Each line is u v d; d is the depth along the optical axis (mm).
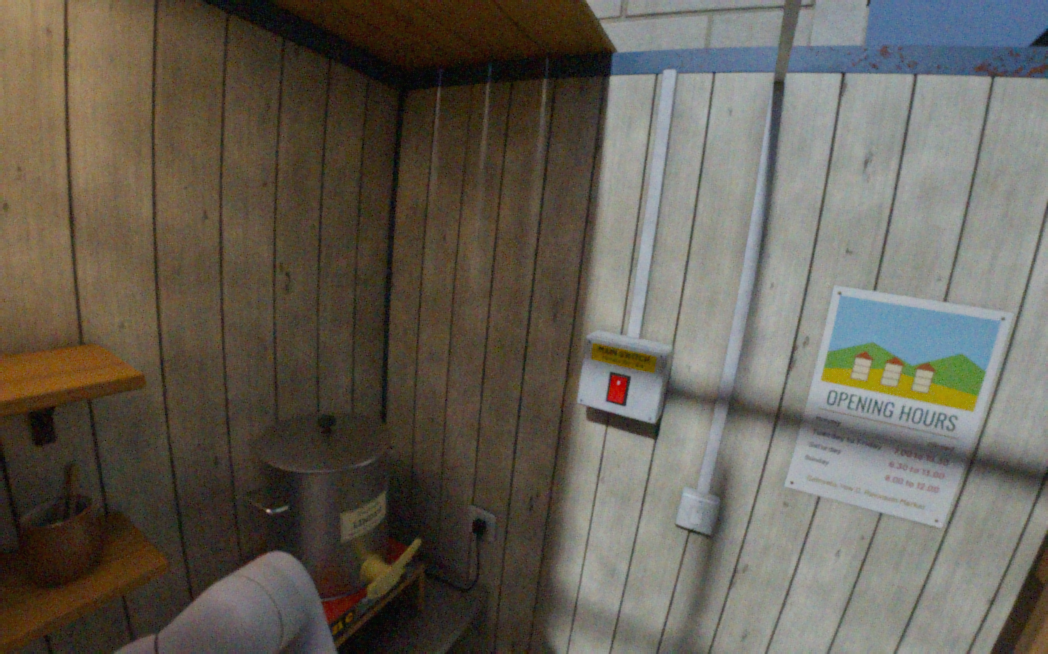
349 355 1097
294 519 771
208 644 331
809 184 714
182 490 760
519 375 1022
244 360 841
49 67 497
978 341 626
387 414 1241
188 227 701
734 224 778
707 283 813
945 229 631
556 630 1074
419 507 1235
